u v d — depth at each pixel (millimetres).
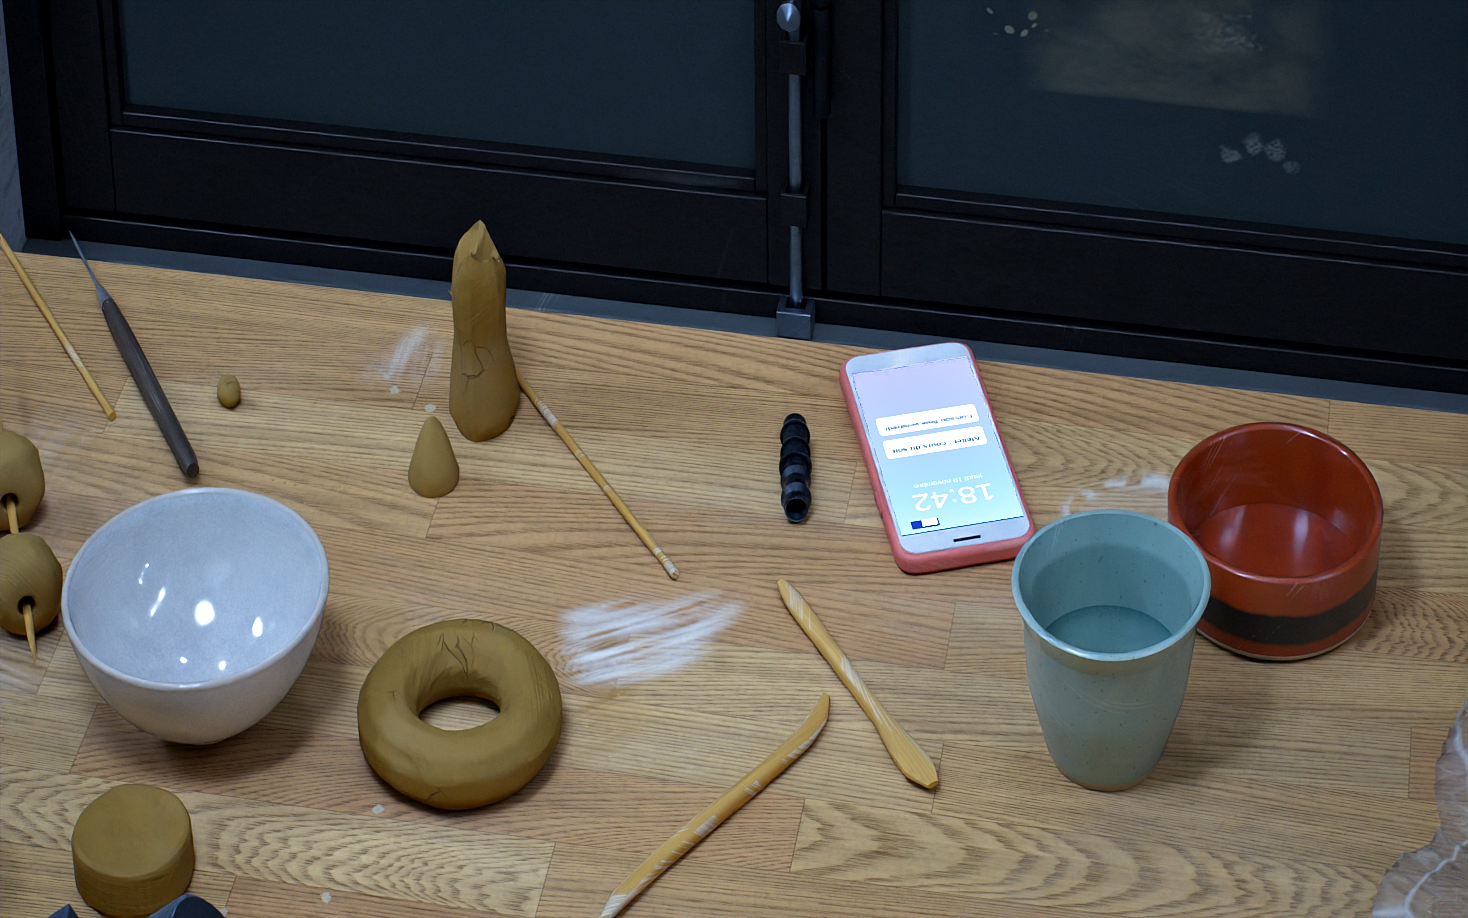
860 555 1942
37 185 3557
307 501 1975
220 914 1123
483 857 1780
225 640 1872
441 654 1845
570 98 3451
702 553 1943
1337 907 1753
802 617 1896
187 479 1989
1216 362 3424
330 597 1919
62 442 2012
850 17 3346
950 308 3456
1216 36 3315
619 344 2074
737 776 1821
